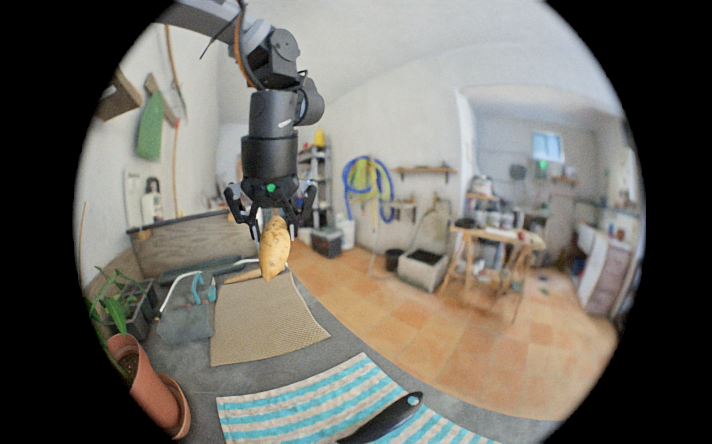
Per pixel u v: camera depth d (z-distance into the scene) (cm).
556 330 48.6
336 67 166.8
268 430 5.4
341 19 77.4
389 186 206.6
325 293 160.5
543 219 156.1
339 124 279.7
